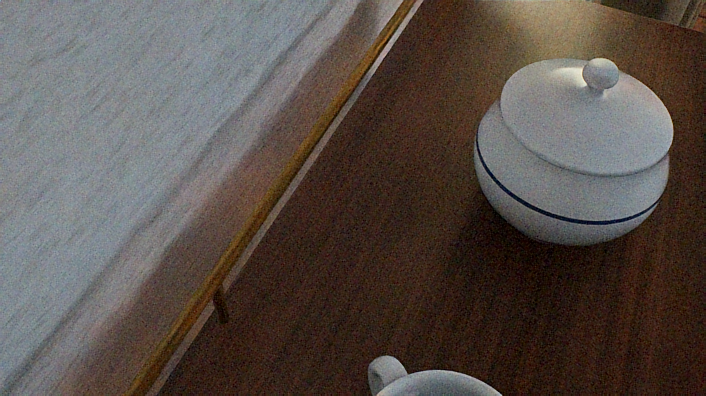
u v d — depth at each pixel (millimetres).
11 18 222
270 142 469
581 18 504
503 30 490
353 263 347
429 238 360
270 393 299
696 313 334
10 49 226
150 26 296
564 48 478
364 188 382
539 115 312
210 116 375
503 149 322
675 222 373
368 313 328
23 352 287
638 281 346
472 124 421
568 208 309
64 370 321
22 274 270
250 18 381
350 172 390
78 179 284
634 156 301
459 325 325
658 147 307
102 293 331
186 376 303
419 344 317
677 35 495
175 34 317
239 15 368
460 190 383
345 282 339
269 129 459
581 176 301
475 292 338
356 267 346
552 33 489
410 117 423
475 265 349
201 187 393
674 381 309
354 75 389
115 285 340
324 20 487
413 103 432
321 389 301
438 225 366
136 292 362
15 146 244
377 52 407
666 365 314
